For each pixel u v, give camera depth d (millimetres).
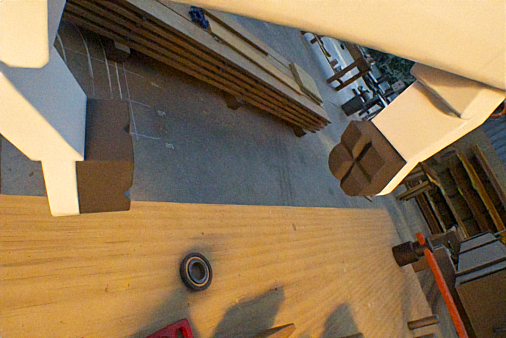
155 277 246
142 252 247
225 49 1897
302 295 396
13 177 914
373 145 84
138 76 1632
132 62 1646
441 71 76
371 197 4376
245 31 2298
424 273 2132
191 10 1724
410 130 85
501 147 7742
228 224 349
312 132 3251
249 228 376
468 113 73
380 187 90
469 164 7805
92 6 1264
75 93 54
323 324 401
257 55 2257
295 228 466
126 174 54
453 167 8035
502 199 7085
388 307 620
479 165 7851
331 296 454
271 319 328
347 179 93
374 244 738
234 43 2007
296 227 470
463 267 1399
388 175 86
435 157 8534
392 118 90
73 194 53
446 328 4546
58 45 1293
